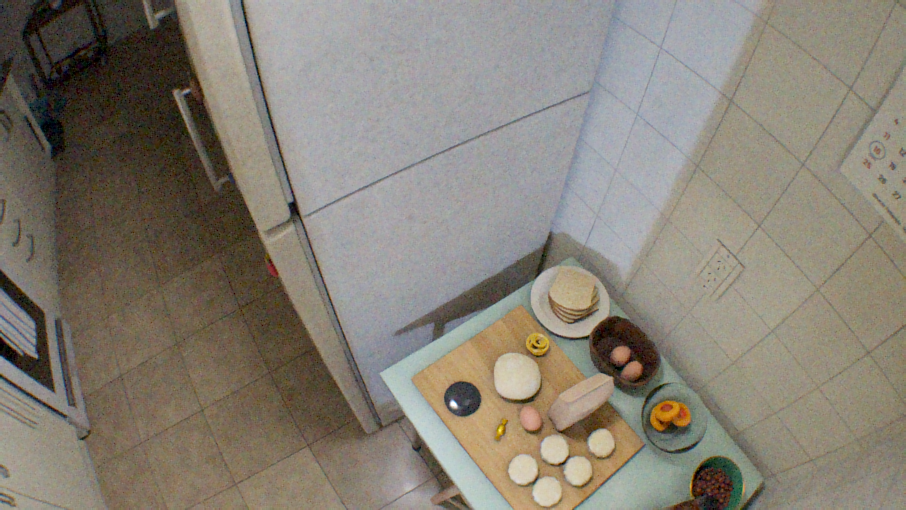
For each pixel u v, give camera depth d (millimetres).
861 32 397
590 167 1018
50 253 1741
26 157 1704
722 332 879
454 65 612
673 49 686
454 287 1115
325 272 772
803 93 523
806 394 724
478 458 893
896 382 526
